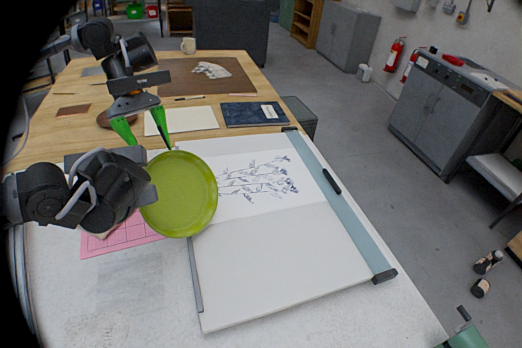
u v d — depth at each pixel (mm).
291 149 986
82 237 632
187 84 1345
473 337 488
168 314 547
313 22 4475
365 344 568
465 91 1962
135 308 541
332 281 623
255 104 1255
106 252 618
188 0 2736
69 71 1320
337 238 718
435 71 2154
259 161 905
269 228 706
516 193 1860
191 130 1040
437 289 1545
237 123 1107
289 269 628
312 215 764
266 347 535
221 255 626
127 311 532
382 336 586
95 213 324
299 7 4959
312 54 4576
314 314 602
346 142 2583
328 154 2385
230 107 1198
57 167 285
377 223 1863
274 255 649
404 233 1835
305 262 649
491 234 1970
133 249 641
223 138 969
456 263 1710
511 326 1416
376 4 3617
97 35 417
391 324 610
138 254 634
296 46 4810
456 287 1573
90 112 1044
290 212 759
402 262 1653
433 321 628
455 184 2377
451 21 2640
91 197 294
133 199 342
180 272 621
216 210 721
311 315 599
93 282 561
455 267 1685
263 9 3113
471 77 1891
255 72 1595
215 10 2922
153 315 539
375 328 598
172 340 511
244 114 1170
